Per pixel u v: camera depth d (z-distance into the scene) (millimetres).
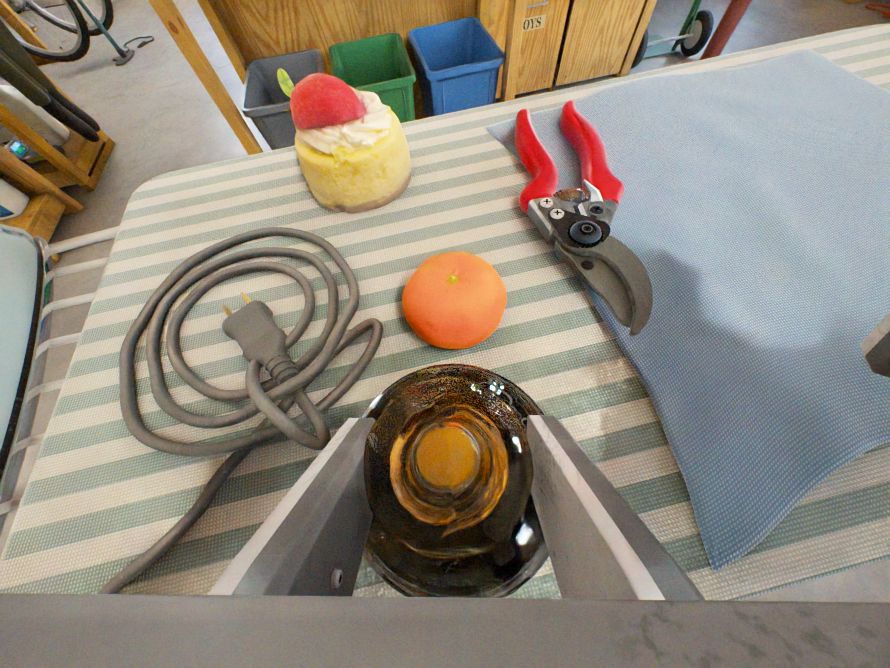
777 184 204
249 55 1274
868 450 133
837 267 173
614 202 190
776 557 119
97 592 130
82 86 2332
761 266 177
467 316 141
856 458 132
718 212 198
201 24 2716
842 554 118
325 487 58
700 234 190
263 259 209
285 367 155
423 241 206
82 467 154
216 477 142
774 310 164
